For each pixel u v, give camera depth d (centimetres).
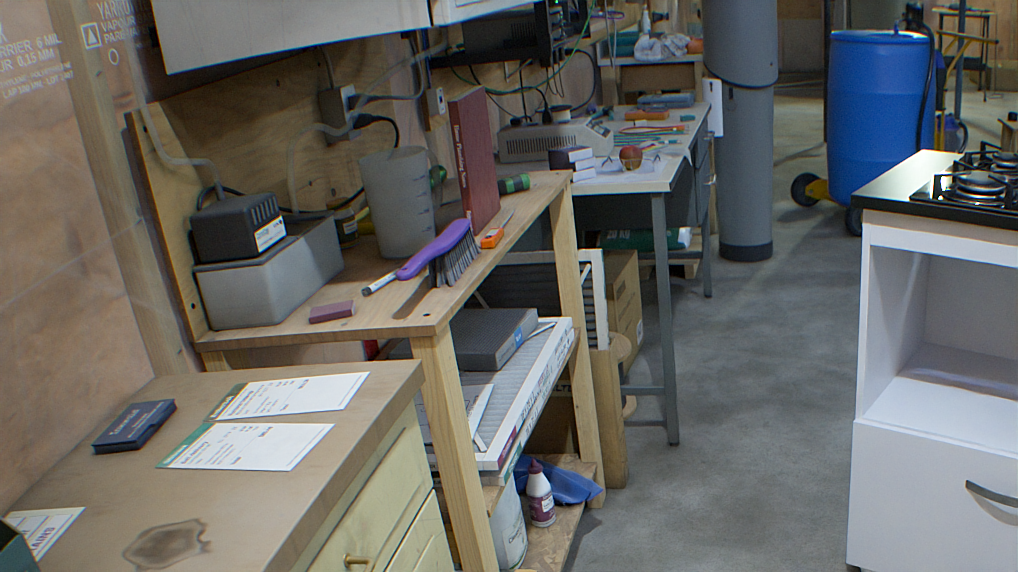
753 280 370.3
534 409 170.6
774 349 313.3
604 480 243.3
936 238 156.9
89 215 102.1
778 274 375.4
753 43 330.6
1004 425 181.3
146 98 108.5
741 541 223.5
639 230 368.7
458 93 220.4
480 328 185.2
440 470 135.2
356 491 98.5
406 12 99.4
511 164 241.0
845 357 306.4
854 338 319.2
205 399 106.6
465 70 223.7
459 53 205.5
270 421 100.0
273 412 101.4
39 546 81.3
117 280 110.1
